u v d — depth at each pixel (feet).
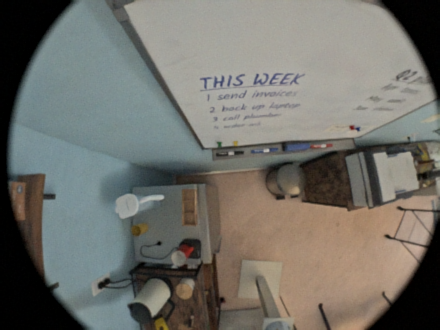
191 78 0.797
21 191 0.755
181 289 1.957
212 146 2.145
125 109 1.060
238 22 0.492
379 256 4.369
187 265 3.379
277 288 4.371
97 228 1.773
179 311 2.055
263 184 5.314
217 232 3.765
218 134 1.707
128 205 1.823
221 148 2.233
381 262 4.294
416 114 1.352
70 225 1.349
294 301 4.234
